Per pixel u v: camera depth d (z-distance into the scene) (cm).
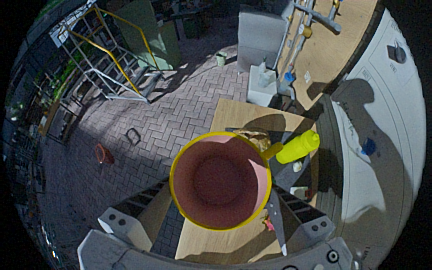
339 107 25.7
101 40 194.1
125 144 157.0
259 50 142.4
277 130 54.2
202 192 16.4
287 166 46.3
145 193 7.2
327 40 33.3
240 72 203.7
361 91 14.8
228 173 17.6
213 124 57.5
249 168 13.4
